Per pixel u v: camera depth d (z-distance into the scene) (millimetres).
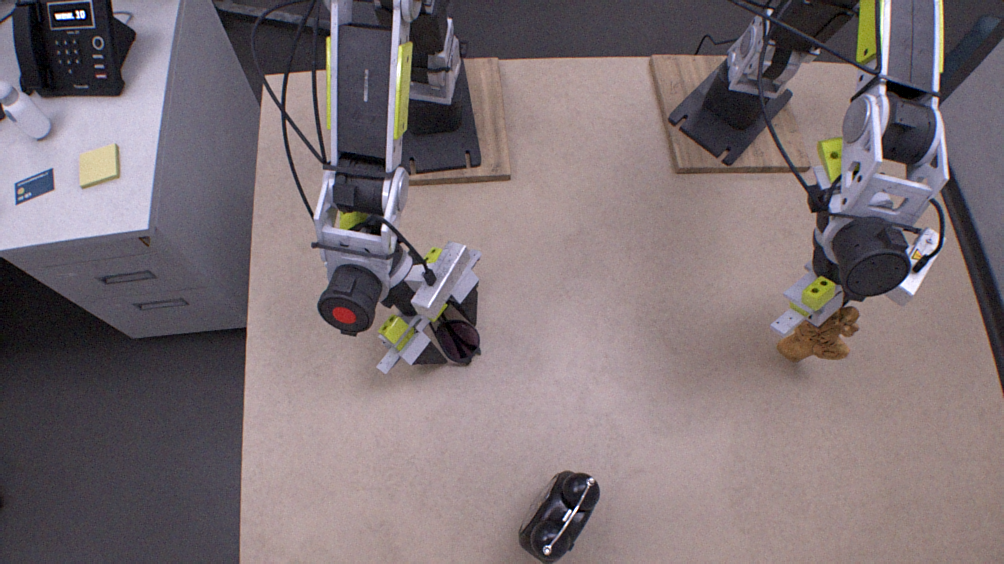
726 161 847
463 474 740
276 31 2017
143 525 1529
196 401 1628
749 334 796
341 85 509
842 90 925
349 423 758
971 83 1643
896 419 762
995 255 1675
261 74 555
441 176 844
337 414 761
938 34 437
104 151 994
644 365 783
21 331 1686
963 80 1674
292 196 854
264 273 818
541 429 757
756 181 868
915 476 740
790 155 863
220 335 1685
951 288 821
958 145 1762
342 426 757
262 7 2054
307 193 855
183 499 1551
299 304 805
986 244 1707
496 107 880
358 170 545
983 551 709
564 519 603
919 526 720
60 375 1647
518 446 751
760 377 779
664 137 888
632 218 846
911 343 795
